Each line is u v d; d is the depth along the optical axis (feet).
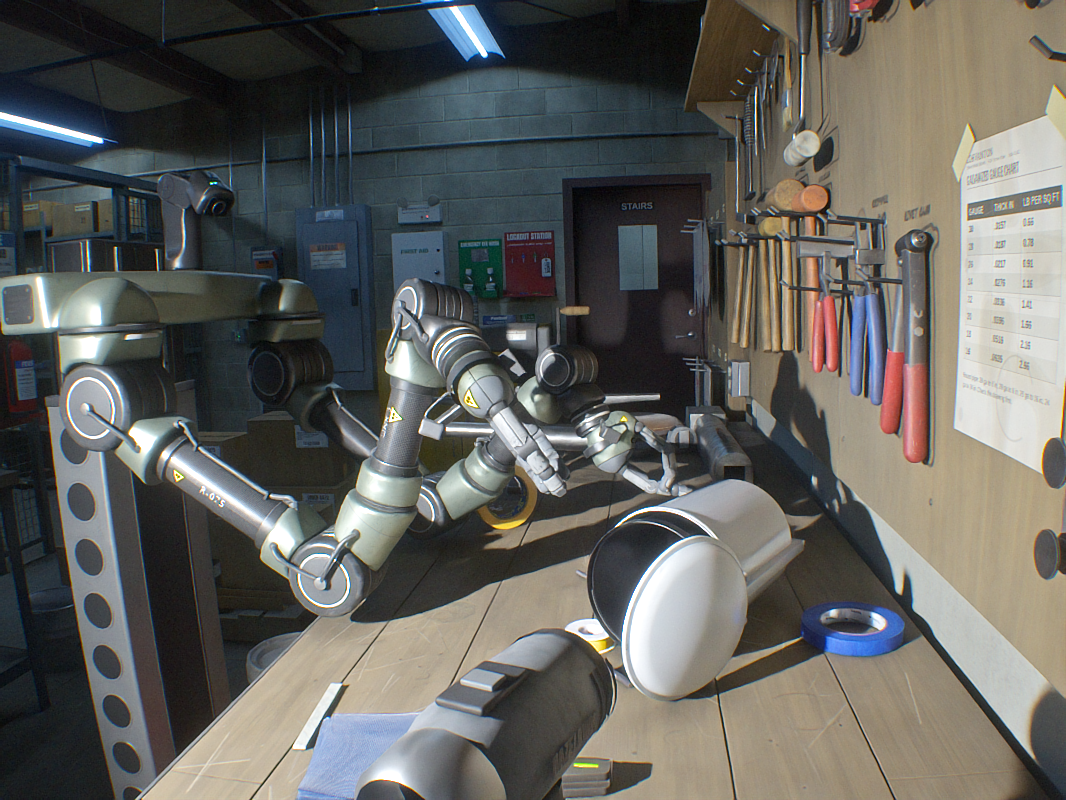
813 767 2.073
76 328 3.068
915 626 2.949
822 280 3.738
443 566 3.944
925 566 3.053
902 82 2.846
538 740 1.012
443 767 0.901
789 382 5.519
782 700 2.468
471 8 13.622
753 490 3.248
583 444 5.279
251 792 2.027
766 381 6.560
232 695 8.273
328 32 15.833
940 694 2.403
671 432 6.567
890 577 3.518
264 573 10.355
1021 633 1.962
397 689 2.653
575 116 16.910
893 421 3.060
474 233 17.543
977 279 2.269
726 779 2.054
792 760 2.119
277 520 3.125
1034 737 2.022
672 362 17.906
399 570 3.895
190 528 4.433
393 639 3.072
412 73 17.231
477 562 3.994
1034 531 1.917
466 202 17.470
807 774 2.043
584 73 16.757
